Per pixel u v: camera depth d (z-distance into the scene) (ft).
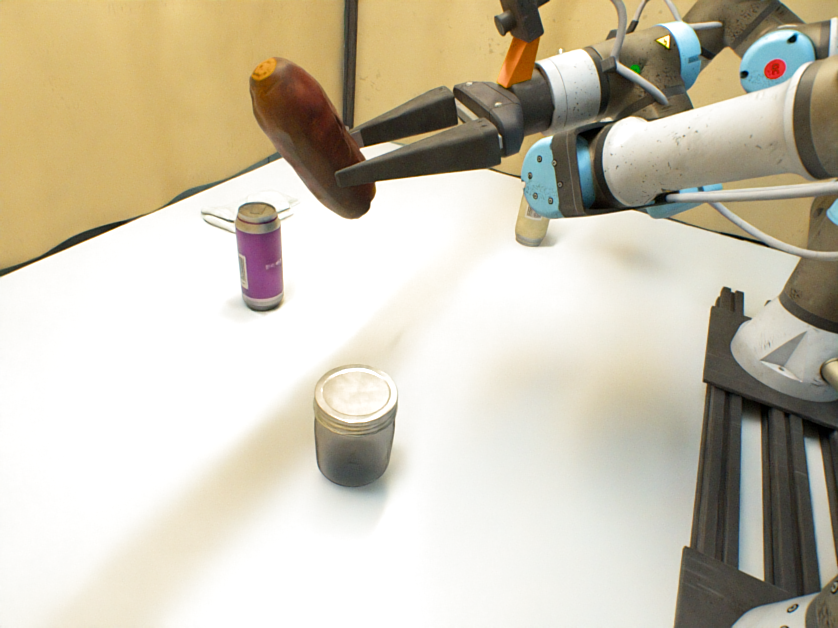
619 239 3.250
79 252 2.547
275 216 2.132
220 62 3.019
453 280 2.687
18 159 2.281
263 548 1.481
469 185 3.682
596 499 1.723
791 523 1.607
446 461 1.783
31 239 2.430
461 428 1.907
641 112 1.532
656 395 2.153
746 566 1.588
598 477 1.795
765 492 1.779
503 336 2.361
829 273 1.868
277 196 3.176
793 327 1.999
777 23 2.009
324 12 3.679
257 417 1.851
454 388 2.066
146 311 2.247
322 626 1.337
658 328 2.533
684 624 1.311
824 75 0.893
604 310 2.609
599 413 2.038
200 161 3.179
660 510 1.715
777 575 1.483
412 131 1.677
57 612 1.301
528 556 1.542
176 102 2.905
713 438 1.852
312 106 1.331
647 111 1.523
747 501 1.778
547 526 1.627
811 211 2.269
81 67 2.373
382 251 2.845
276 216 2.139
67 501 1.533
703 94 3.184
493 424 1.937
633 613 1.442
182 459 1.685
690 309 2.697
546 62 1.524
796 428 1.935
